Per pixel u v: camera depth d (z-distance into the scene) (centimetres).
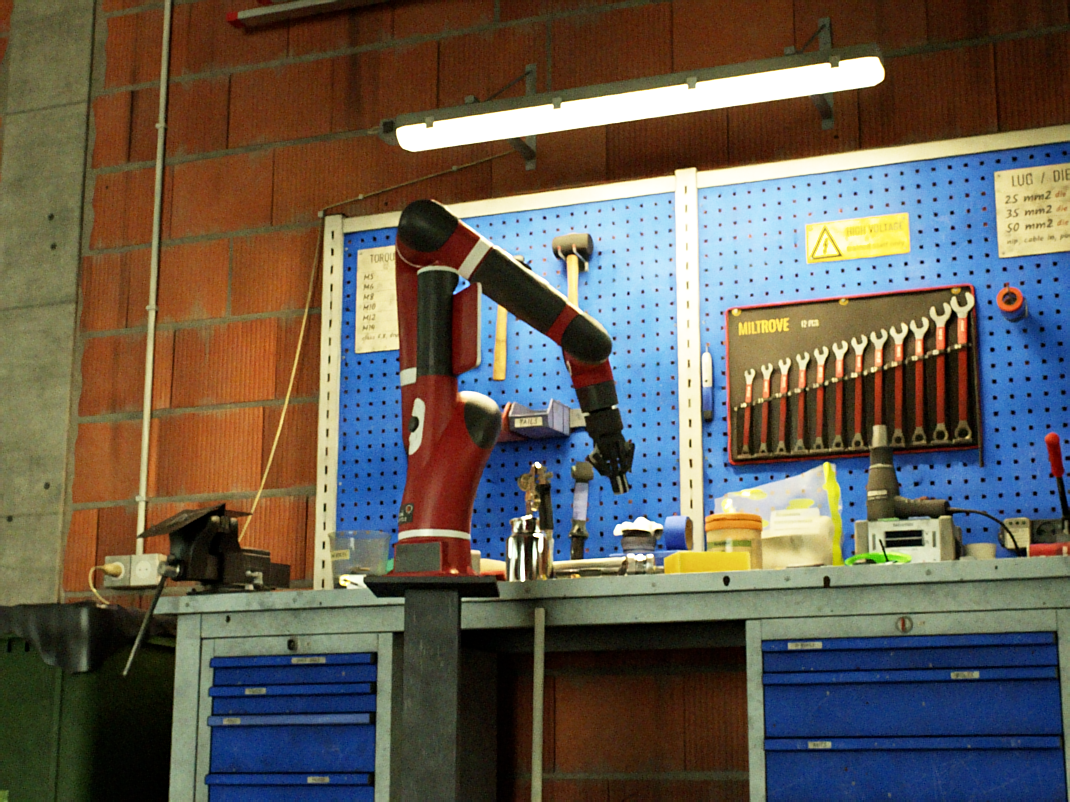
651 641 414.2
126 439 495.8
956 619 331.0
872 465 388.0
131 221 510.8
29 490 501.8
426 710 317.6
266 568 400.1
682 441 428.3
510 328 453.2
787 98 443.0
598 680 429.7
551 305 342.7
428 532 323.0
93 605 397.4
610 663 429.5
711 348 431.8
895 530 376.1
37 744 397.2
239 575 393.9
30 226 521.4
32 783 396.0
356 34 495.2
